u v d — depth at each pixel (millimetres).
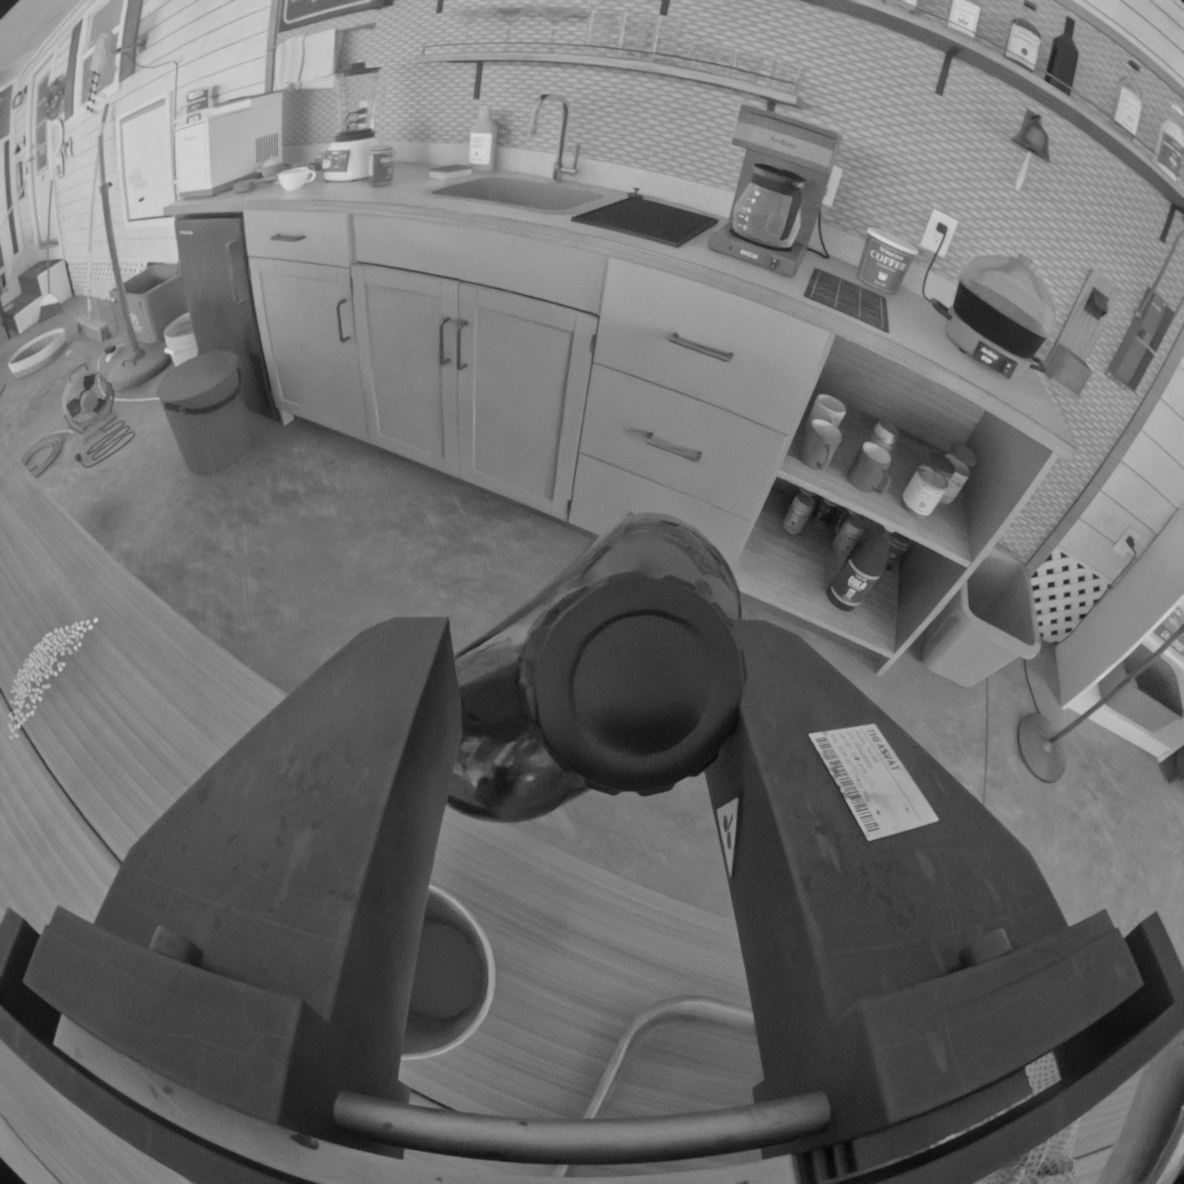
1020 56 503
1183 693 1414
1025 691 1581
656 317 1078
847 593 1474
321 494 1677
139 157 1657
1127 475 1202
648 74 1050
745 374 1090
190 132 1044
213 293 1484
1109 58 380
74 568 338
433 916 235
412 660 87
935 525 1222
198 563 1438
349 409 1653
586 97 1153
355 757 68
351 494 1694
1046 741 1411
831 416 1286
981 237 1013
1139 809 1301
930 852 55
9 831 198
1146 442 1098
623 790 76
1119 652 1314
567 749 75
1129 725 1435
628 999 241
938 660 1525
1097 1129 127
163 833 52
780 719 77
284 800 60
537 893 272
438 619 98
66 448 1666
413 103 1281
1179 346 827
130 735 274
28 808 215
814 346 984
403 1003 57
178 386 1446
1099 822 1270
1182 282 708
